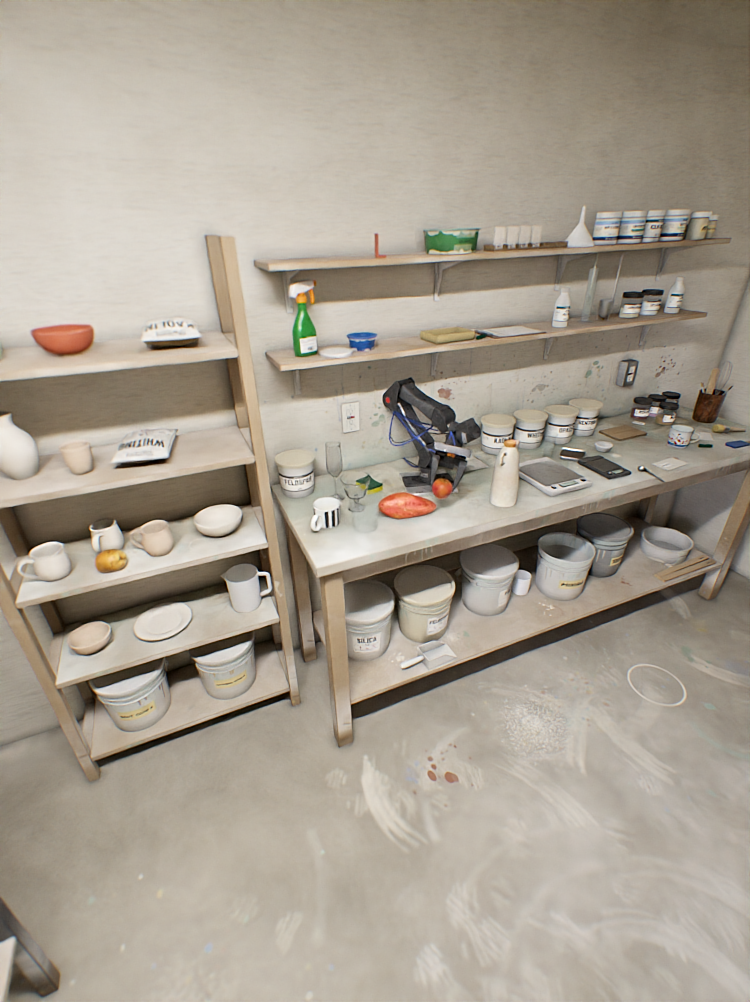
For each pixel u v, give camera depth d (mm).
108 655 1700
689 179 2066
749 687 2145
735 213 2245
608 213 1828
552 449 2162
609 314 2043
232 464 1497
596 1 1621
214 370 1649
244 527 1760
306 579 2079
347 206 1589
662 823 1673
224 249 1237
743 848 1610
